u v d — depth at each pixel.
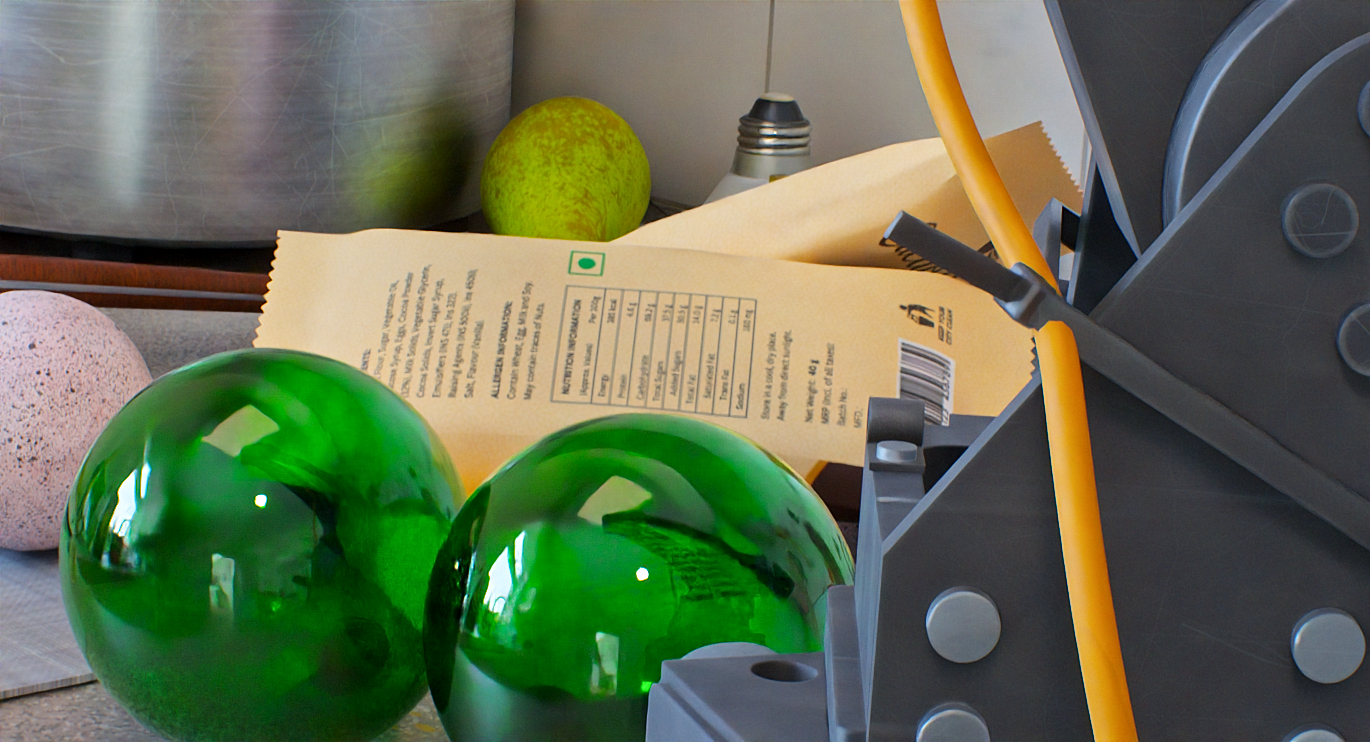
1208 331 0.414
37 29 1.042
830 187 0.754
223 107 1.045
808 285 0.739
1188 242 0.411
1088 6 0.429
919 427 0.474
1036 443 0.418
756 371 0.719
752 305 0.733
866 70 1.159
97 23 1.037
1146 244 0.436
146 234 1.055
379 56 1.068
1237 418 0.411
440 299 0.733
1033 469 0.418
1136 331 0.414
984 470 0.419
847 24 1.163
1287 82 0.415
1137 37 0.429
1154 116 0.432
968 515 0.420
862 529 0.483
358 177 1.073
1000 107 1.114
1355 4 0.413
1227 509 0.419
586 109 1.092
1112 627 0.387
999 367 0.742
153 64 1.039
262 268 1.089
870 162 0.753
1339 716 0.425
